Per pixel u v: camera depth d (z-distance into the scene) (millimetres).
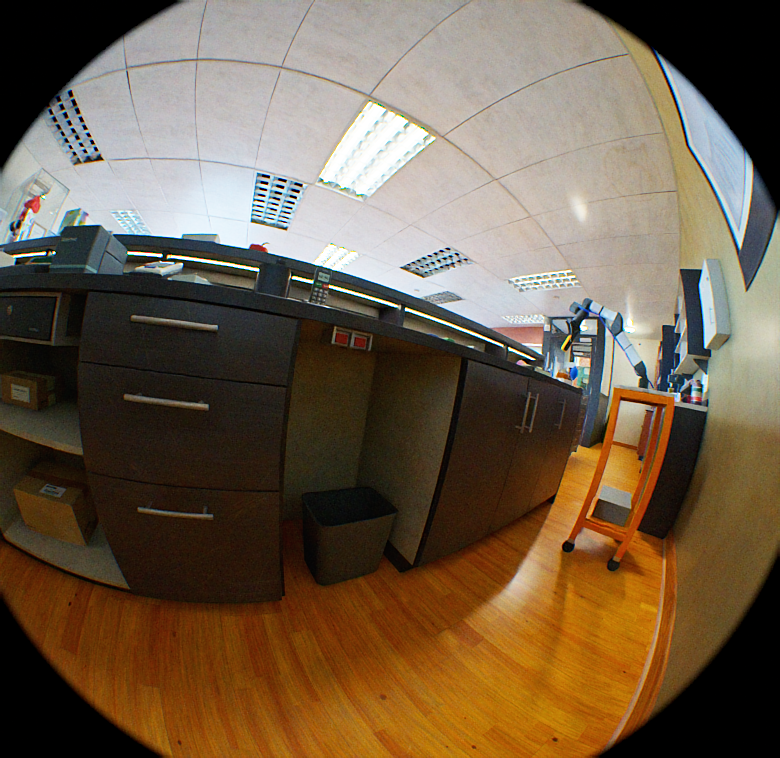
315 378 990
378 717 188
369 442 1080
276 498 453
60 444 204
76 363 461
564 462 1357
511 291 3728
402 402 906
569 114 534
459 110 846
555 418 1107
